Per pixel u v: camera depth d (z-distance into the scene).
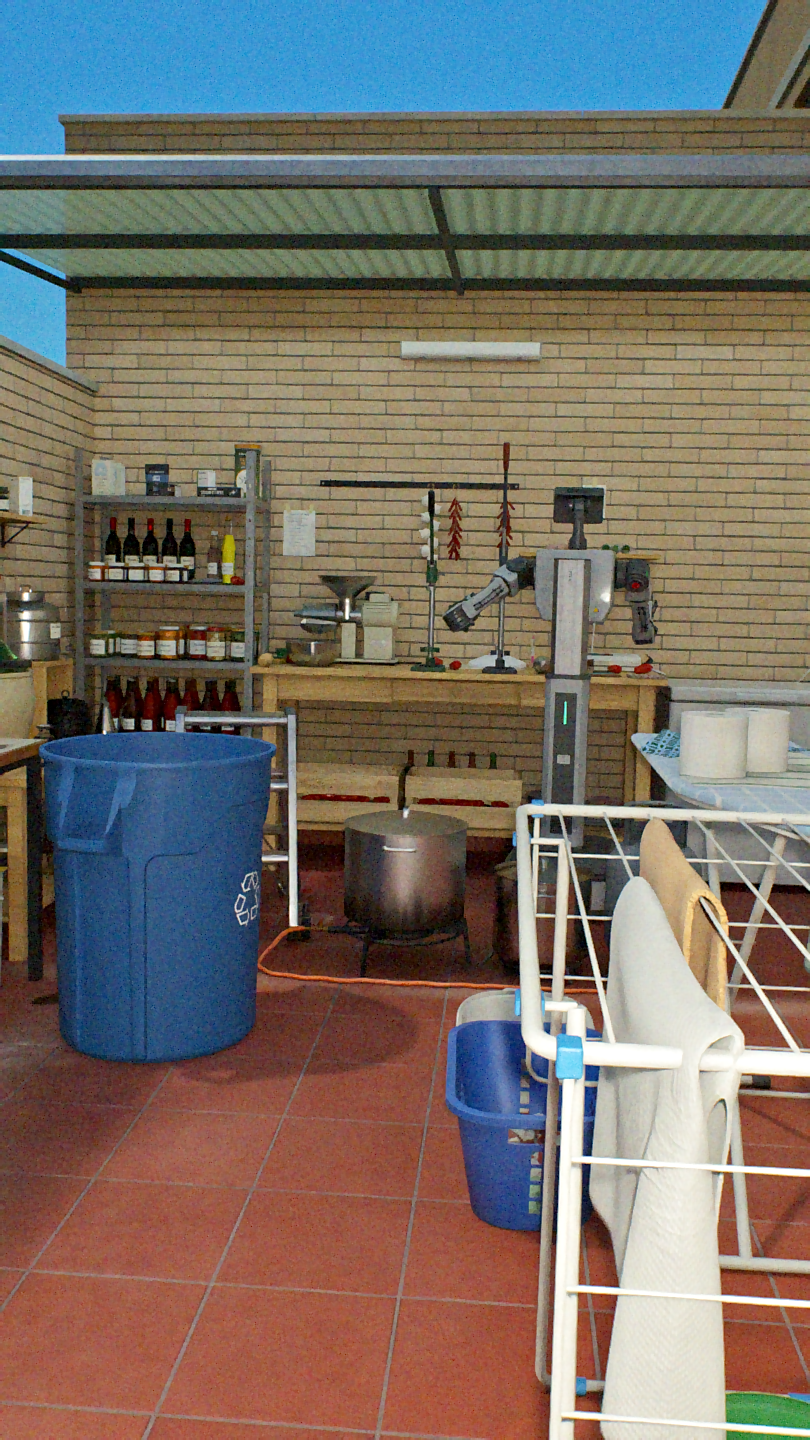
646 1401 0.825
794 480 5.270
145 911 2.919
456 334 5.319
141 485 5.503
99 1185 2.377
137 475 5.501
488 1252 2.170
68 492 5.195
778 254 4.697
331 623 5.385
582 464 5.331
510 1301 2.021
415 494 5.404
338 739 5.547
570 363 5.292
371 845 3.656
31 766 3.518
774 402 5.239
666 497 5.318
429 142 5.246
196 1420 1.714
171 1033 2.983
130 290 5.416
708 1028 0.800
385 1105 2.779
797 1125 2.726
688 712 2.253
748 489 5.285
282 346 5.386
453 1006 3.454
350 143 5.272
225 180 3.439
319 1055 3.067
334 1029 3.250
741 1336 1.941
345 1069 2.981
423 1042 3.173
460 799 5.121
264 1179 2.417
